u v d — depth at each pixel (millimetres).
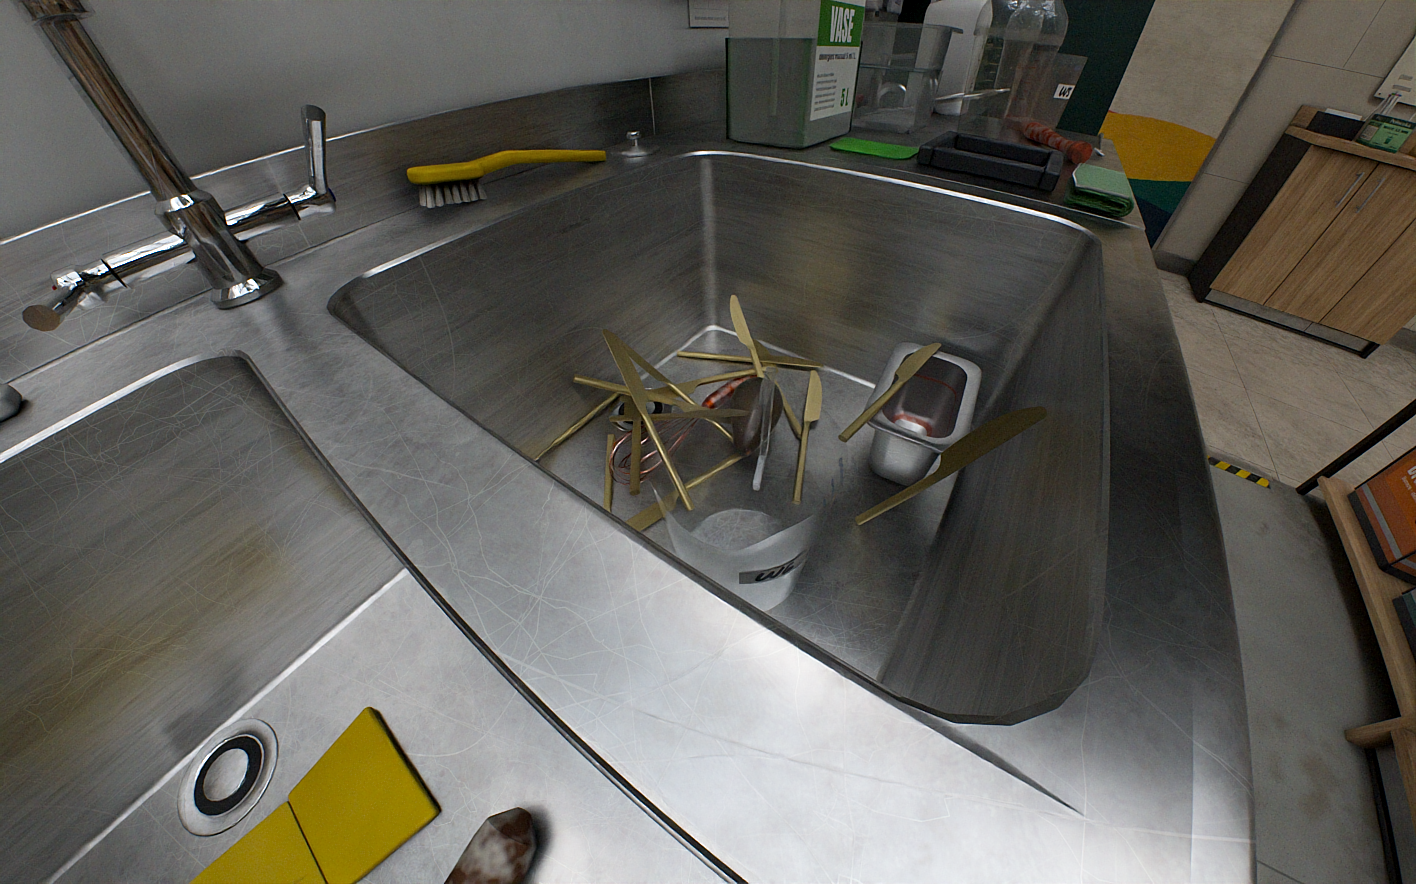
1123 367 207
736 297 657
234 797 270
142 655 246
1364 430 1421
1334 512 1046
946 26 758
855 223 500
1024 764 93
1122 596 122
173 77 235
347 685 337
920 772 94
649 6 524
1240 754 88
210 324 256
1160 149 2133
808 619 388
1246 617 938
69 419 189
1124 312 249
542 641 117
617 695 107
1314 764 699
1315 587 976
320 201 294
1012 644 161
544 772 302
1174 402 185
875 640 373
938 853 82
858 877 80
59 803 215
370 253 328
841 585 411
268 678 330
